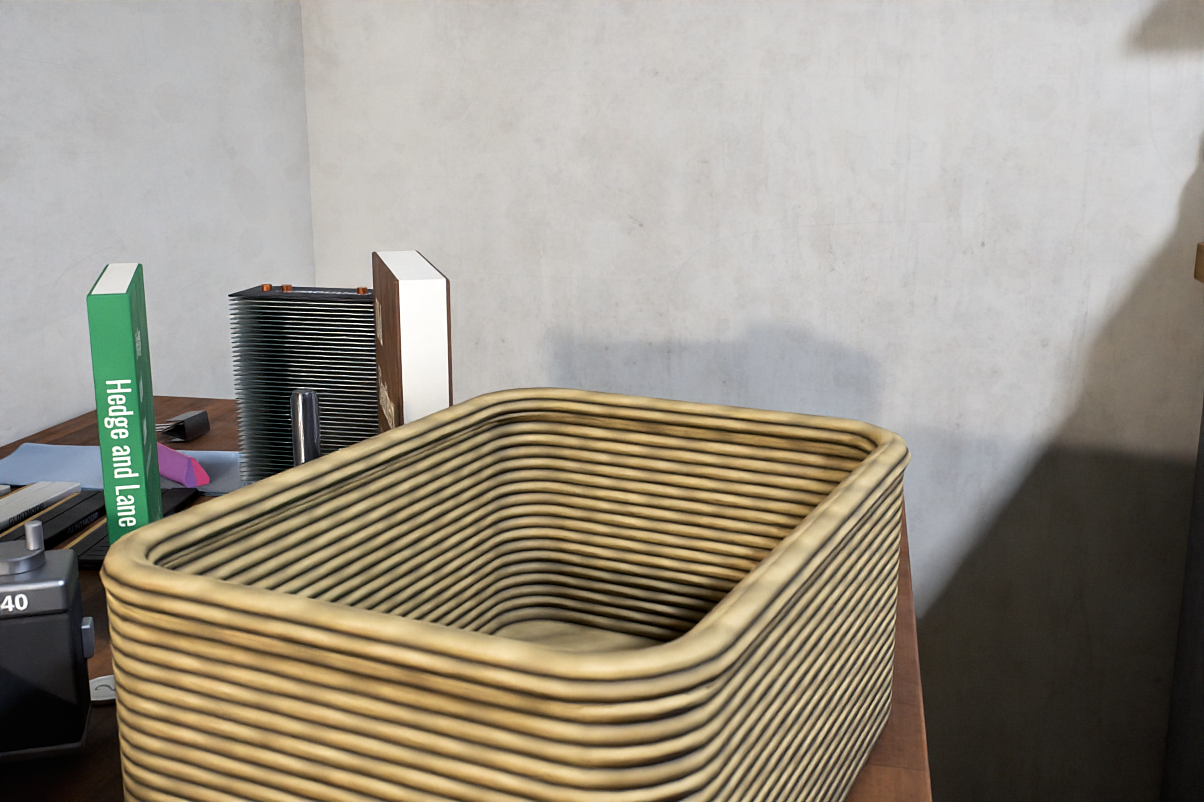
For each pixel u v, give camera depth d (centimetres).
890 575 48.4
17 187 96.9
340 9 142.3
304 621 32.3
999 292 134.6
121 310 56.0
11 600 46.2
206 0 122.9
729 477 54.2
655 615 57.2
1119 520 137.3
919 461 140.3
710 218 139.1
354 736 32.6
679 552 56.0
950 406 138.3
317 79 144.6
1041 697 143.4
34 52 98.2
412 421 51.6
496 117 141.4
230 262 129.8
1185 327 131.6
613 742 29.5
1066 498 137.9
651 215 140.3
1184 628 133.0
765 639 34.2
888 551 47.7
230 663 34.0
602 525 57.4
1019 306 134.5
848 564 42.0
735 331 141.3
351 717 32.5
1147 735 141.9
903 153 133.5
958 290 135.4
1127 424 134.9
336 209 147.6
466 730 30.9
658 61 136.5
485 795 31.1
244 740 34.3
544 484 58.2
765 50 134.0
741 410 53.5
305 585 45.3
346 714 32.5
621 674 29.2
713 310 141.2
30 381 99.4
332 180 146.9
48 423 101.9
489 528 57.0
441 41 140.8
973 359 136.7
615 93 138.2
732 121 136.3
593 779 29.8
